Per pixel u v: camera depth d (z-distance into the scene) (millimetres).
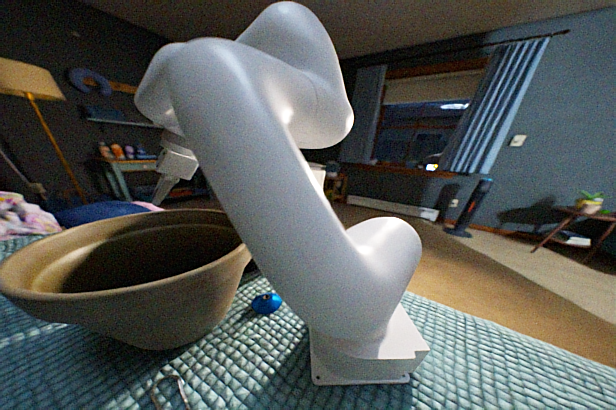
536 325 995
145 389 233
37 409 210
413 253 164
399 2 1460
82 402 217
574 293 1263
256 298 371
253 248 117
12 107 1581
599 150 1641
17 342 278
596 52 1483
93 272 277
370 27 1769
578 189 1781
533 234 2062
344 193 3094
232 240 363
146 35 2031
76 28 1687
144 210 869
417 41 1941
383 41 1976
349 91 2507
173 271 378
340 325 108
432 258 1595
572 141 1699
